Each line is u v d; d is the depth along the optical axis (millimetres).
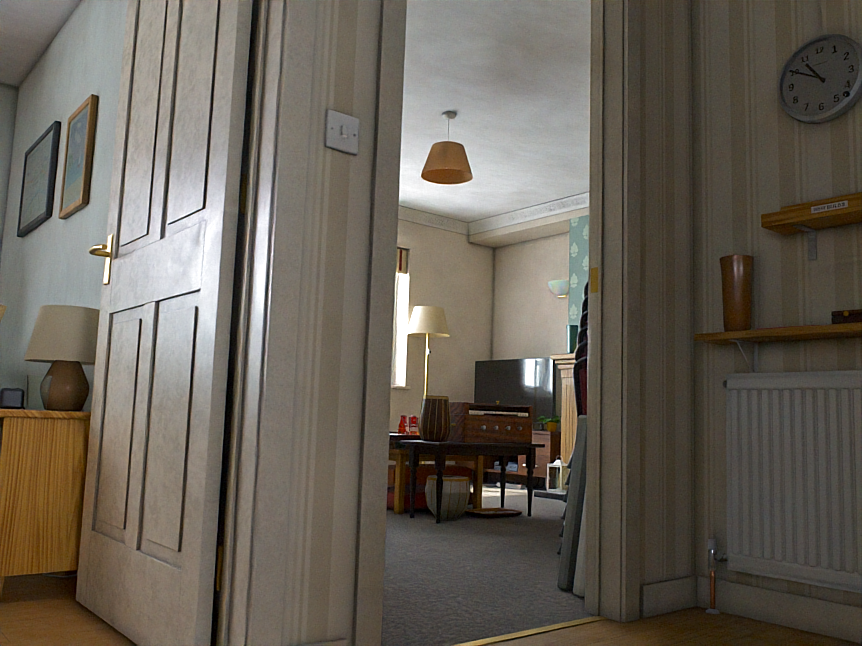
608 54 2499
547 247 7170
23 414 2239
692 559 2499
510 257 7536
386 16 1837
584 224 6396
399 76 1849
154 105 2150
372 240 1768
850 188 2249
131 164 2256
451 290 7328
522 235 7168
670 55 2629
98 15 3312
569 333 6214
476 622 2188
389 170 1810
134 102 2297
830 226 2271
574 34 3752
